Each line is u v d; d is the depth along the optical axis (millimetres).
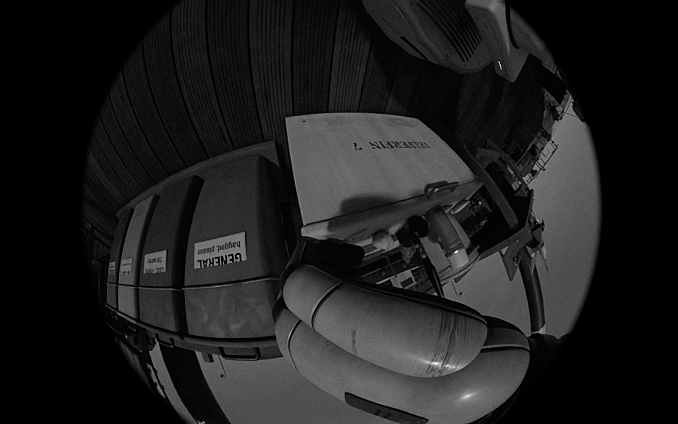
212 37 125
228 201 416
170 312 165
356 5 182
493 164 944
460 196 426
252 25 165
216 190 436
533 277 907
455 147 634
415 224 352
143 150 220
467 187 401
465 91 559
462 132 910
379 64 419
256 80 346
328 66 393
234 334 210
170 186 417
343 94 514
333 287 53
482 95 576
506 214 413
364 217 287
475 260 398
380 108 616
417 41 198
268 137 565
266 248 361
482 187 1059
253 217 396
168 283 212
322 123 503
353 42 323
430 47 198
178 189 414
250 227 377
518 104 611
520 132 930
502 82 425
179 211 359
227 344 183
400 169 403
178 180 438
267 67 323
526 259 782
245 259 324
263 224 400
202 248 308
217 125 407
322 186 333
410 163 428
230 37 165
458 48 178
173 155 365
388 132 526
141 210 301
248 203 421
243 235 356
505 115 779
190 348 283
